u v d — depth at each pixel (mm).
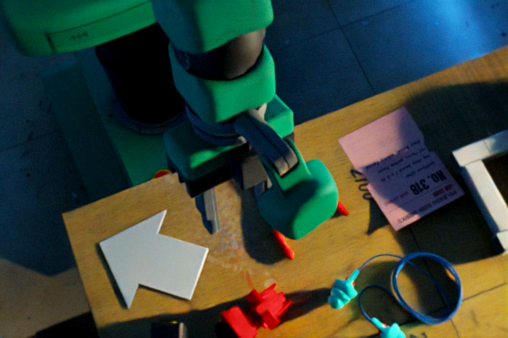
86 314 1326
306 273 952
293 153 586
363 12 2006
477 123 1021
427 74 1928
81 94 1795
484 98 1035
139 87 1465
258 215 984
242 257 963
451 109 1030
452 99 1036
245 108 615
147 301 946
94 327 1317
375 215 977
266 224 979
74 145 1745
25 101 1945
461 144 1010
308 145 1019
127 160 1608
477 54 1944
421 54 1951
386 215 972
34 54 1156
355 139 1018
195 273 956
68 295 1747
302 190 603
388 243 962
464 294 934
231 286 949
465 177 979
